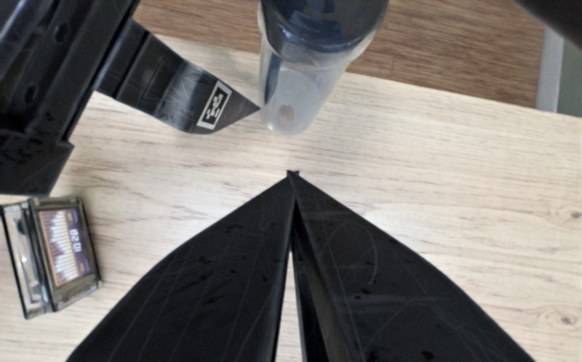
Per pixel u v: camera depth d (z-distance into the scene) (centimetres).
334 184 23.3
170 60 7.5
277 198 6.9
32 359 20.5
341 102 23.6
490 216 24.7
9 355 20.3
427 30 107.0
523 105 110.1
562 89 102.6
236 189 22.5
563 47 104.6
